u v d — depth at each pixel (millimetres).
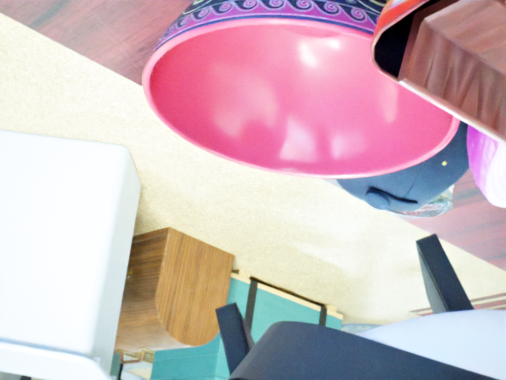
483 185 349
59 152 1935
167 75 333
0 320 1727
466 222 531
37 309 1740
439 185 393
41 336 1710
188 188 2116
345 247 2326
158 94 331
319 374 126
